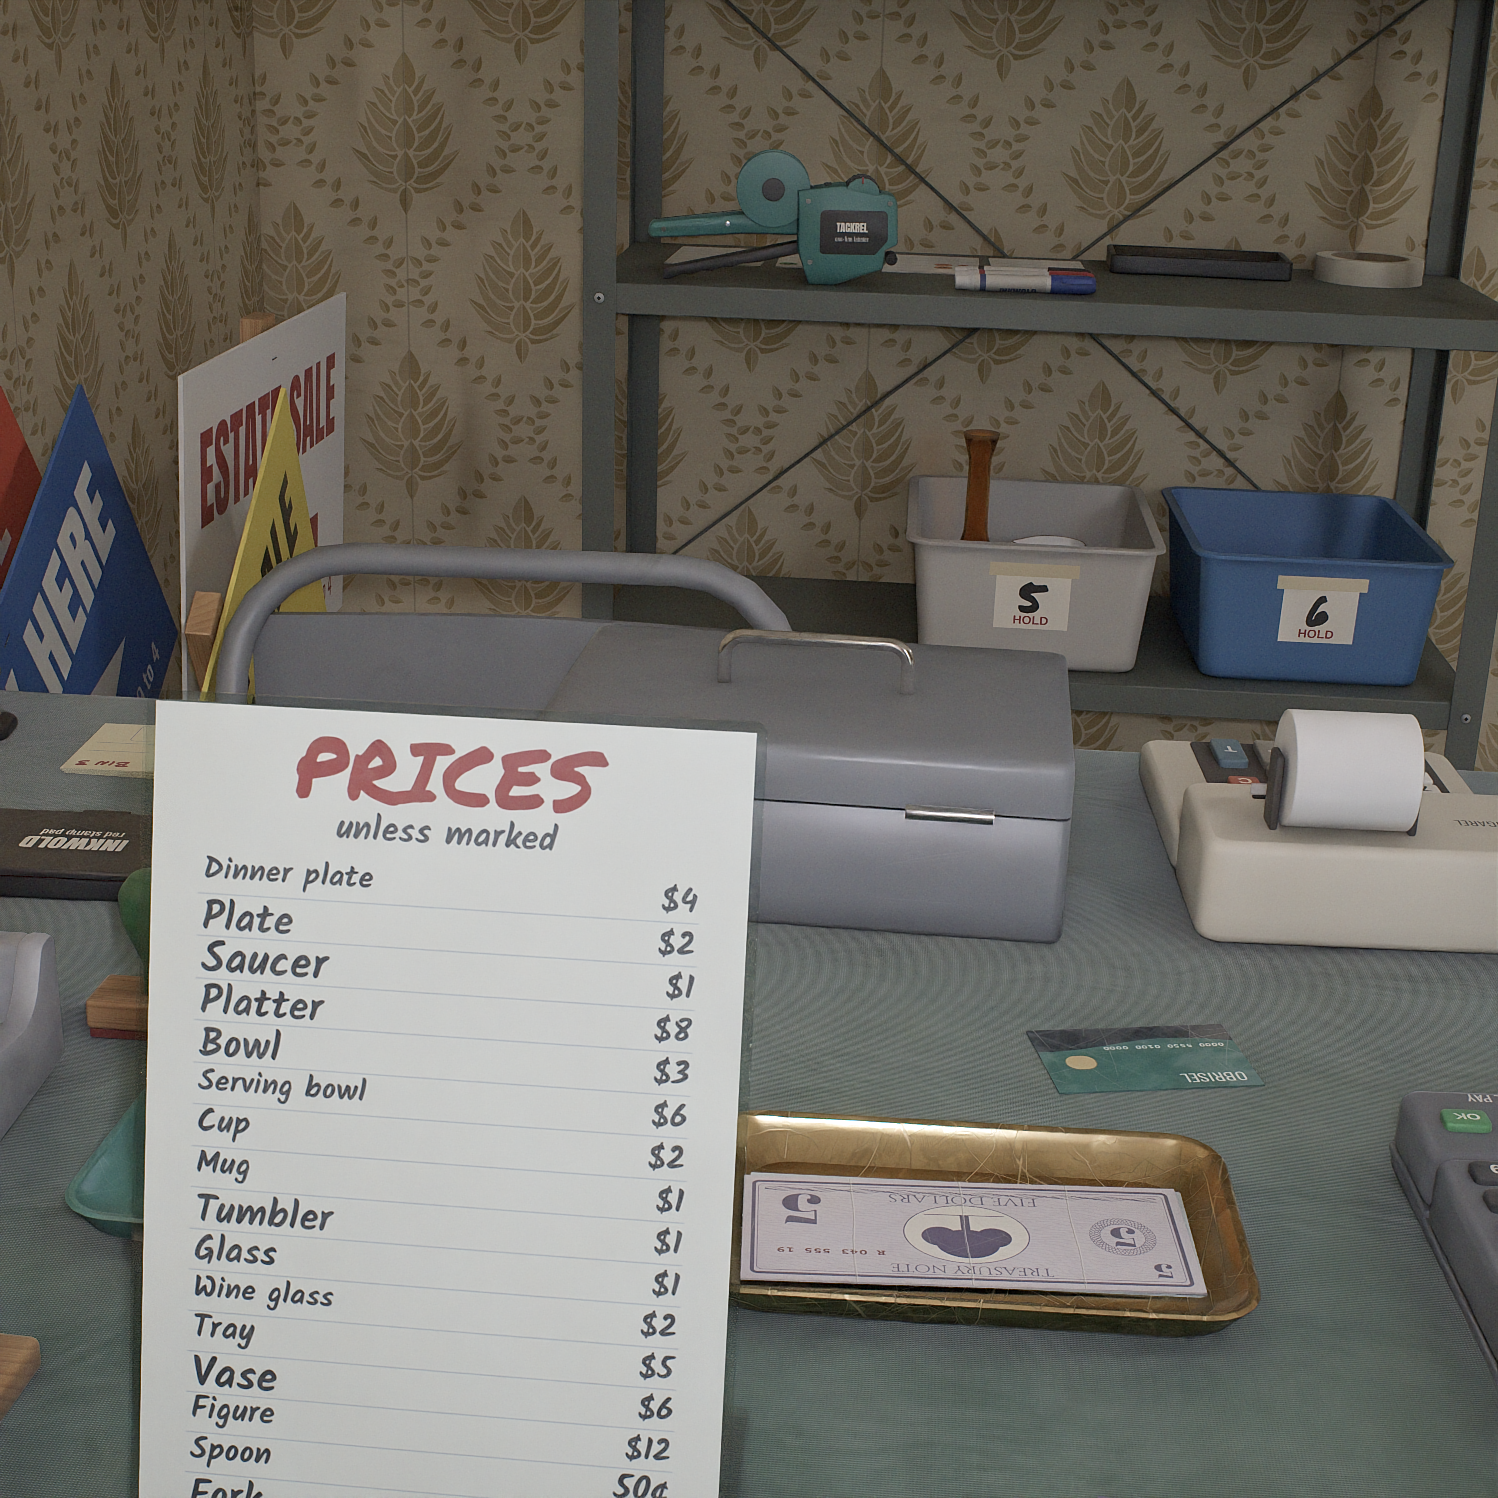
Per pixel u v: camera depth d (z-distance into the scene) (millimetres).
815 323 2425
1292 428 2418
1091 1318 687
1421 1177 764
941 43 2313
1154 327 2039
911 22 2308
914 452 2465
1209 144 2323
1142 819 1142
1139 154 2333
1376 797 957
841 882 987
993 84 2322
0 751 1192
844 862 984
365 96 2384
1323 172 2322
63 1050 853
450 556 1447
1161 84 2307
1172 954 981
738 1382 671
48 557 1581
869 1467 633
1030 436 2447
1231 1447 646
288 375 1830
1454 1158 751
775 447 2477
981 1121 831
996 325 2051
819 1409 659
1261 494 2406
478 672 1483
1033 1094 853
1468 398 2389
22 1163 780
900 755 965
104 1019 870
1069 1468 635
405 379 2488
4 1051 792
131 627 1759
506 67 2360
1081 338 2405
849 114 2338
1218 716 2162
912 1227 747
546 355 2464
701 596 2428
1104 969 964
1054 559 2147
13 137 1761
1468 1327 708
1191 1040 898
